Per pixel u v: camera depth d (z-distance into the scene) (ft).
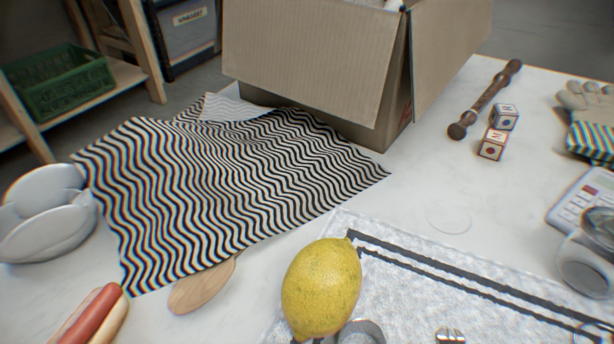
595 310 1.229
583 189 1.600
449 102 2.250
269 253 1.407
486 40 6.698
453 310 1.224
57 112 5.329
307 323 1.029
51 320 1.203
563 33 6.034
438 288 1.286
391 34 1.442
